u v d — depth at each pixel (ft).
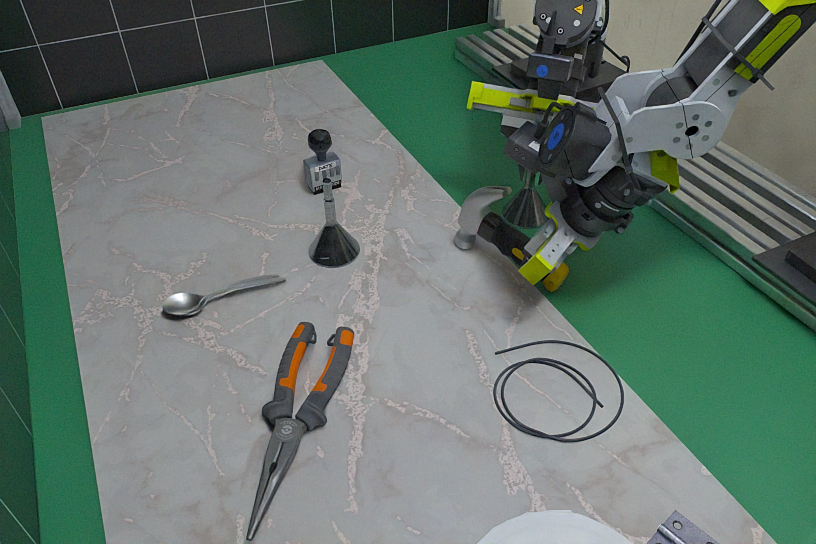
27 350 2.347
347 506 1.880
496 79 3.824
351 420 2.101
